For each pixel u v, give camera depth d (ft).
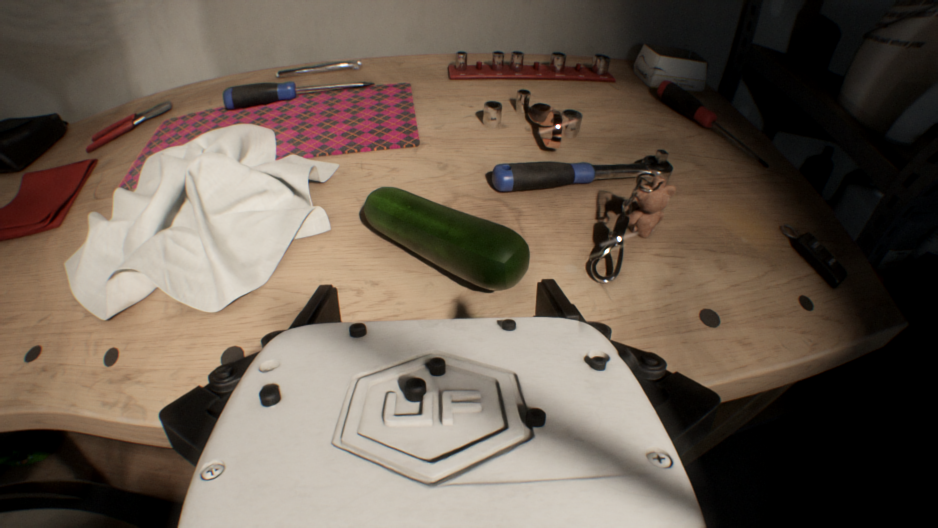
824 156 3.032
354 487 0.200
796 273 1.104
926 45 1.176
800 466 3.232
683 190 1.352
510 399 0.273
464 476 0.209
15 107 1.812
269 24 1.947
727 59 2.348
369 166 1.378
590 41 2.254
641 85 1.972
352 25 2.045
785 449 3.392
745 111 2.674
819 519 2.789
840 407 3.626
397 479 0.206
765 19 2.077
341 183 1.311
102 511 2.649
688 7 2.076
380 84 1.843
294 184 1.145
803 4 1.934
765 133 2.834
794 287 1.064
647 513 0.186
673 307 1.007
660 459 0.227
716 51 2.305
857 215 2.214
